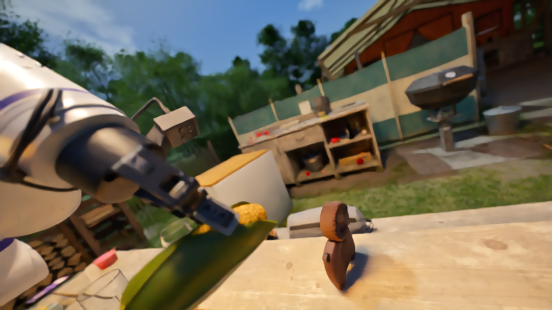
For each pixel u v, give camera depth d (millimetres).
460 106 2333
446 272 296
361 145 2574
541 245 285
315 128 2109
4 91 147
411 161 2077
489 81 4395
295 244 478
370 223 784
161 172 138
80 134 164
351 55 6849
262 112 3142
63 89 171
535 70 3882
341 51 4800
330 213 332
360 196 1795
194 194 147
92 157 153
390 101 2554
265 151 1852
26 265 497
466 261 301
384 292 300
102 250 2255
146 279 132
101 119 175
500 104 2774
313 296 334
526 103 2475
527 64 4687
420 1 3184
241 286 412
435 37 5919
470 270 287
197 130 244
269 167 1833
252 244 172
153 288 131
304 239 484
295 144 2249
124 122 199
